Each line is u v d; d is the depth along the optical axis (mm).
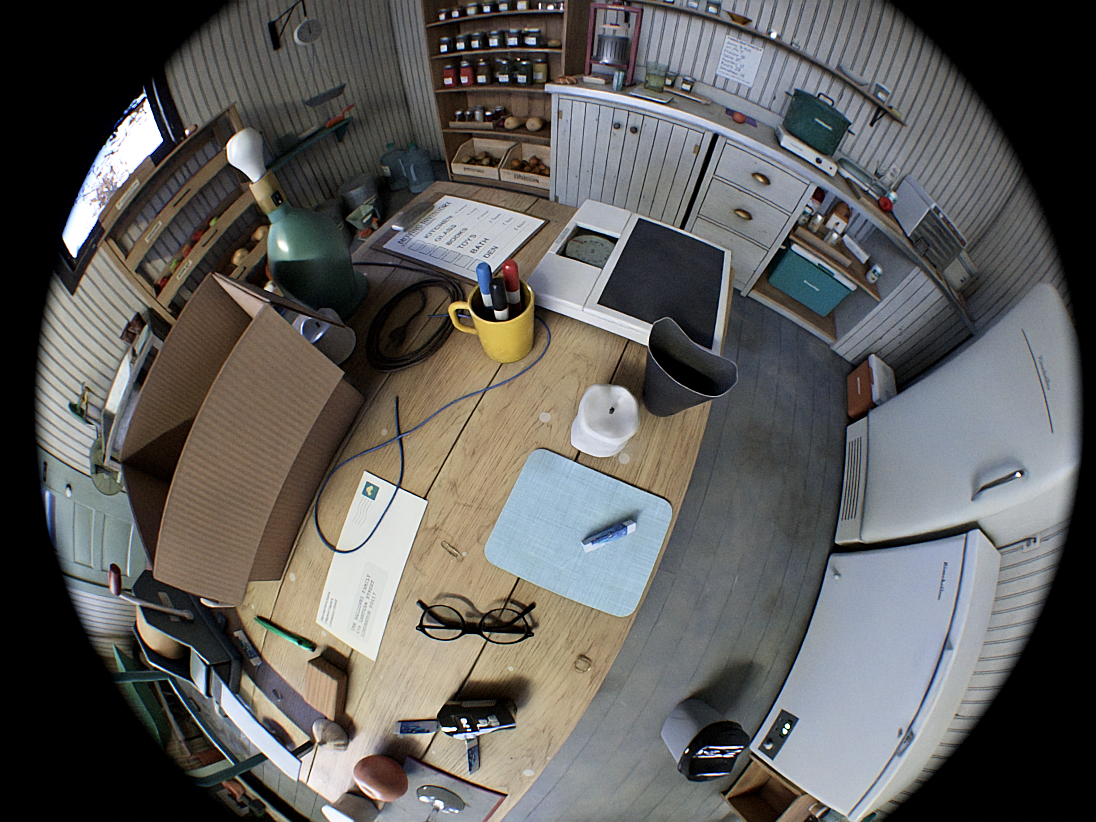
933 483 578
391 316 476
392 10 772
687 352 373
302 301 388
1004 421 267
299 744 180
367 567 329
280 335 225
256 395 213
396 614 311
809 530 1138
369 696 256
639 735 799
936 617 322
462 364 445
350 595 311
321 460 356
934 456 609
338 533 343
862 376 1305
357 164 1697
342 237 390
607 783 682
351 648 283
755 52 691
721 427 1323
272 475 238
